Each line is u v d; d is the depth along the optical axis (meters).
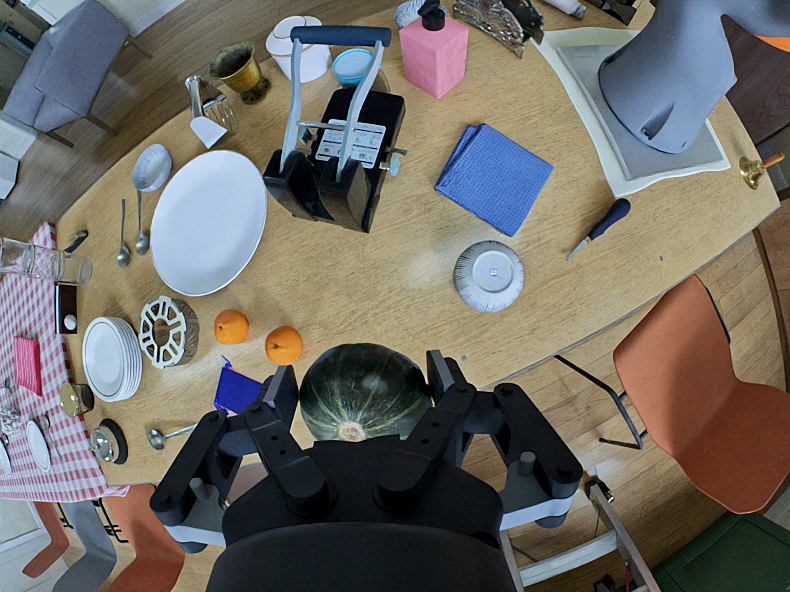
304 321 0.517
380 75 0.546
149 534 0.824
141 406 0.550
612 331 1.098
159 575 0.705
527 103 0.503
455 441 0.111
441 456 0.096
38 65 1.061
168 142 0.605
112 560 0.823
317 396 0.158
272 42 0.484
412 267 0.503
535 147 0.494
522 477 0.091
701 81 0.280
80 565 0.754
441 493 0.084
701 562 0.693
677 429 0.641
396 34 0.554
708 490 0.454
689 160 0.432
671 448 0.635
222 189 0.556
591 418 1.075
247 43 0.477
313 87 0.563
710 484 0.462
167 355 0.549
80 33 0.998
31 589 0.860
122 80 1.665
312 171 0.452
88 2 0.935
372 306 0.505
